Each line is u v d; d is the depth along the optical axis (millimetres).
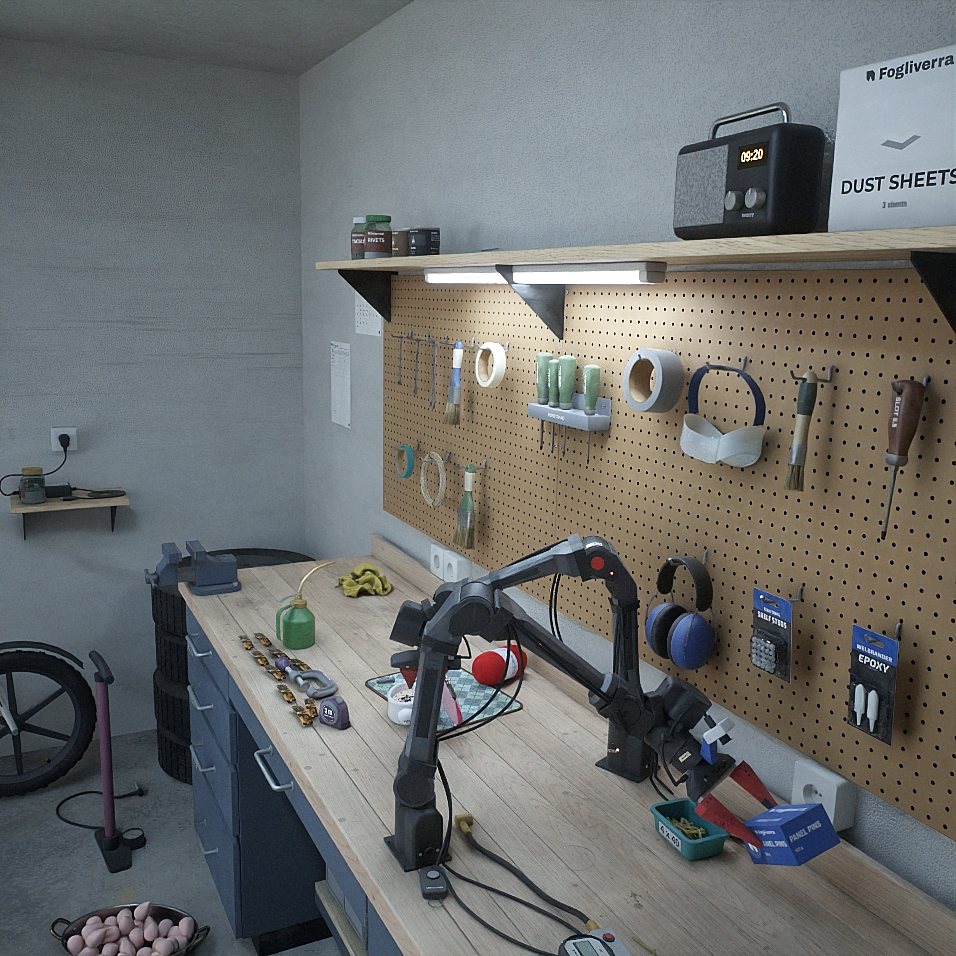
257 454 3789
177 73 3404
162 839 3042
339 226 3306
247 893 2462
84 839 3031
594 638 2027
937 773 1259
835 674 1405
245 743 2385
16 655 3153
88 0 2702
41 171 3263
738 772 1422
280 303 3723
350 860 1485
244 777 2400
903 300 1258
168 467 3639
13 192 3236
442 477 2495
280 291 3714
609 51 1840
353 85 3093
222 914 2686
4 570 3437
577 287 1952
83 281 3385
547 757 1774
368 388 3155
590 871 1426
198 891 2785
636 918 1321
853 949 1268
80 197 3333
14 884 2796
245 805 2415
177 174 3465
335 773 1697
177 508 3682
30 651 3188
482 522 2413
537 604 2237
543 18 2044
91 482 3520
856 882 1367
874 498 1321
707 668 1665
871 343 1308
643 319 1762
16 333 3317
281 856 2488
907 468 1270
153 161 3420
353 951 2284
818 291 1386
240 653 2242
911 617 1280
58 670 3216
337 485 3516
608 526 1909
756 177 1291
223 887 2582
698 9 1608
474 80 2344
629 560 1852
